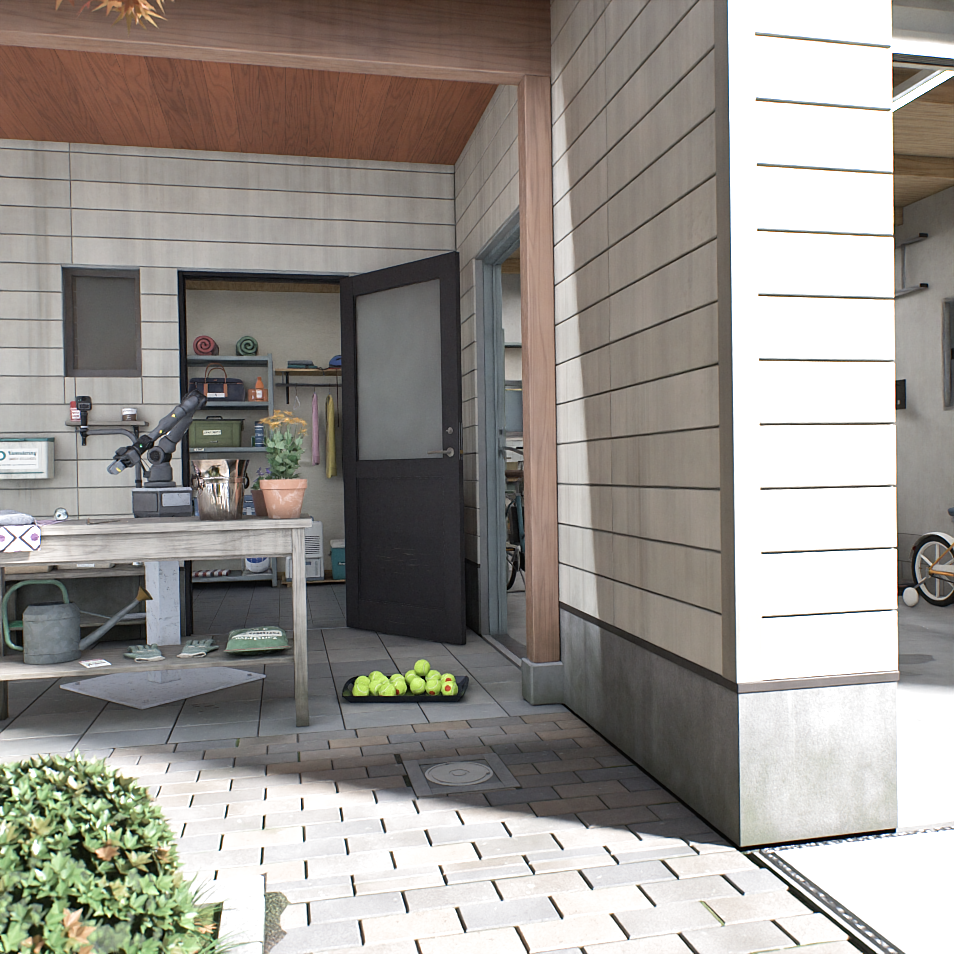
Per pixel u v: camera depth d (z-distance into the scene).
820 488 2.074
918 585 5.394
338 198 4.970
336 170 4.966
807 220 2.042
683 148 2.229
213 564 7.210
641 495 2.534
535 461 3.283
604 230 2.779
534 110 3.267
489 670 3.879
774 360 2.044
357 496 4.914
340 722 3.111
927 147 4.958
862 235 2.088
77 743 2.931
